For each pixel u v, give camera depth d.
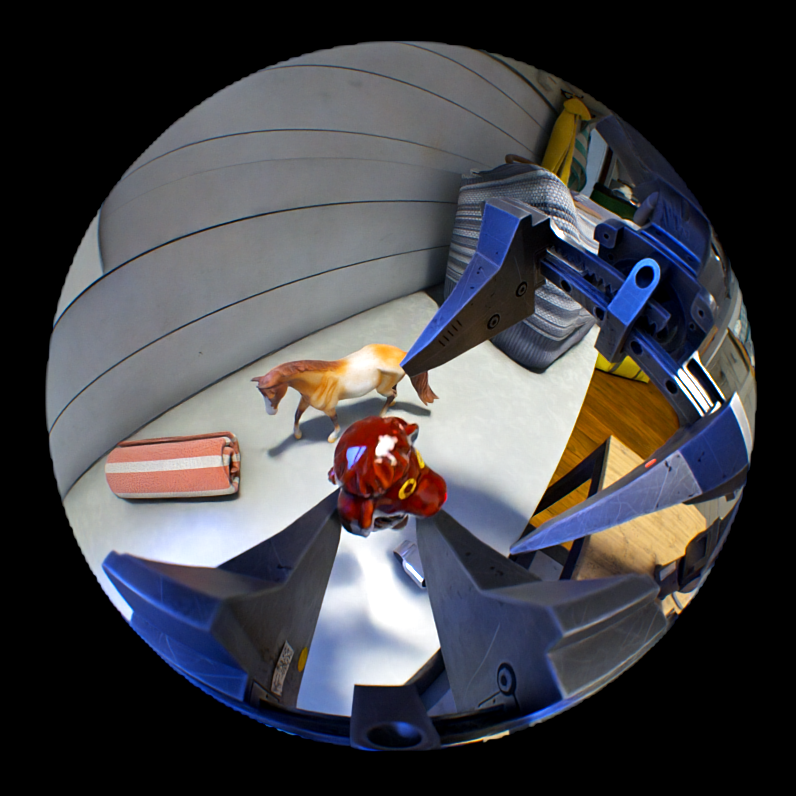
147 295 0.227
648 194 0.069
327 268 0.436
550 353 0.493
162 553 0.207
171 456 0.232
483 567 0.055
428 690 0.365
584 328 0.577
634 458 0.392
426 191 0.473
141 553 0.194
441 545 0.069
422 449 0.373
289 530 0.063
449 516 0.081
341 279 0.477
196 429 0.328
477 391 0.468
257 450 0.329
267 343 0.437
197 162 0.171
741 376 0.639
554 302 0.418
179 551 0.217
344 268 0.465
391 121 0.300
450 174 0.480
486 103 0.365
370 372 0.293
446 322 0.101
